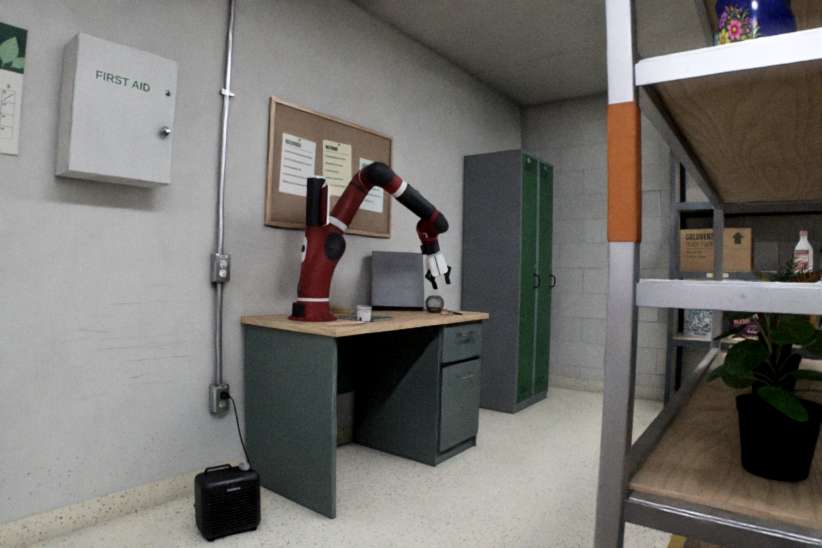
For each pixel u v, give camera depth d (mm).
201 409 2050
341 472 2332
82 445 1665
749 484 546
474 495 2105
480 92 3856
